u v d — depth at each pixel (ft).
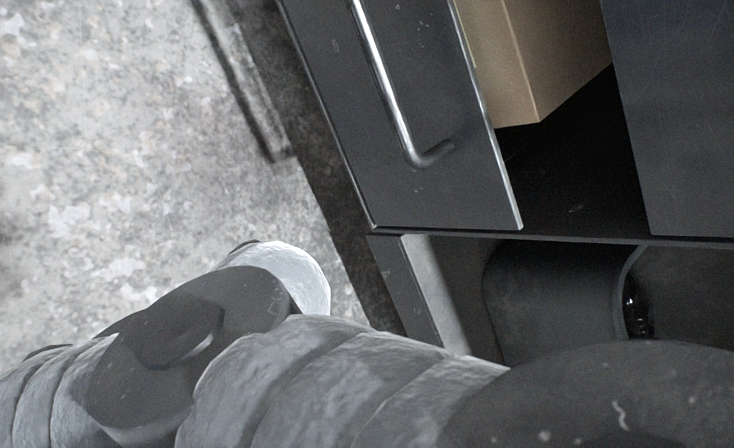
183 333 0.173
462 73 1.076
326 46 1.297
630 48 0.844
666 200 0.929
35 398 0.183
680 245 0.953
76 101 1.262
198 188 1.460
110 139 1.313
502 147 1.634
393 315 1.945
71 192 1.259
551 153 1.597
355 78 1.286
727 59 0.765
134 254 1.354
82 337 1.280
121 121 1.328
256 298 0.174
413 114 1.220
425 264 1.541
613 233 1.054
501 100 1.281
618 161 1.367
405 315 1.658
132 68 1.343
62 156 1.246
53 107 1.232
